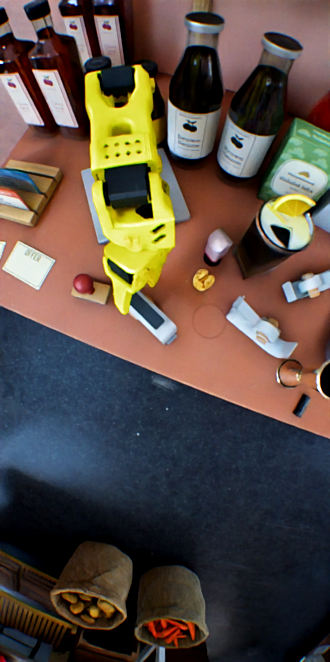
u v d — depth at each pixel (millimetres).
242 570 1302
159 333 355
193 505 1325
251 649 1257
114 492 1329
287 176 334
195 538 1315
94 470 1335
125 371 1357
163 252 264
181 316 408
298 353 405
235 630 1273
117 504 1326
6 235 416
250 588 1293
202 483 1330
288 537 1310
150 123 186
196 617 906
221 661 1251
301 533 1311
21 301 410
